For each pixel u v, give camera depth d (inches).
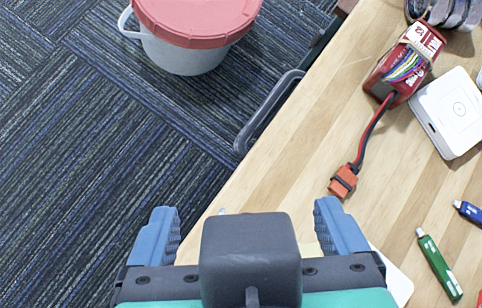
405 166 14.66
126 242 44.72
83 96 47.78
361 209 13.92
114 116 47.91
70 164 45.61
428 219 14.32
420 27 14.54
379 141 14.70
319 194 13.77
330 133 14.40
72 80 47.99
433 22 15.29
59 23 49.42
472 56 16.60
